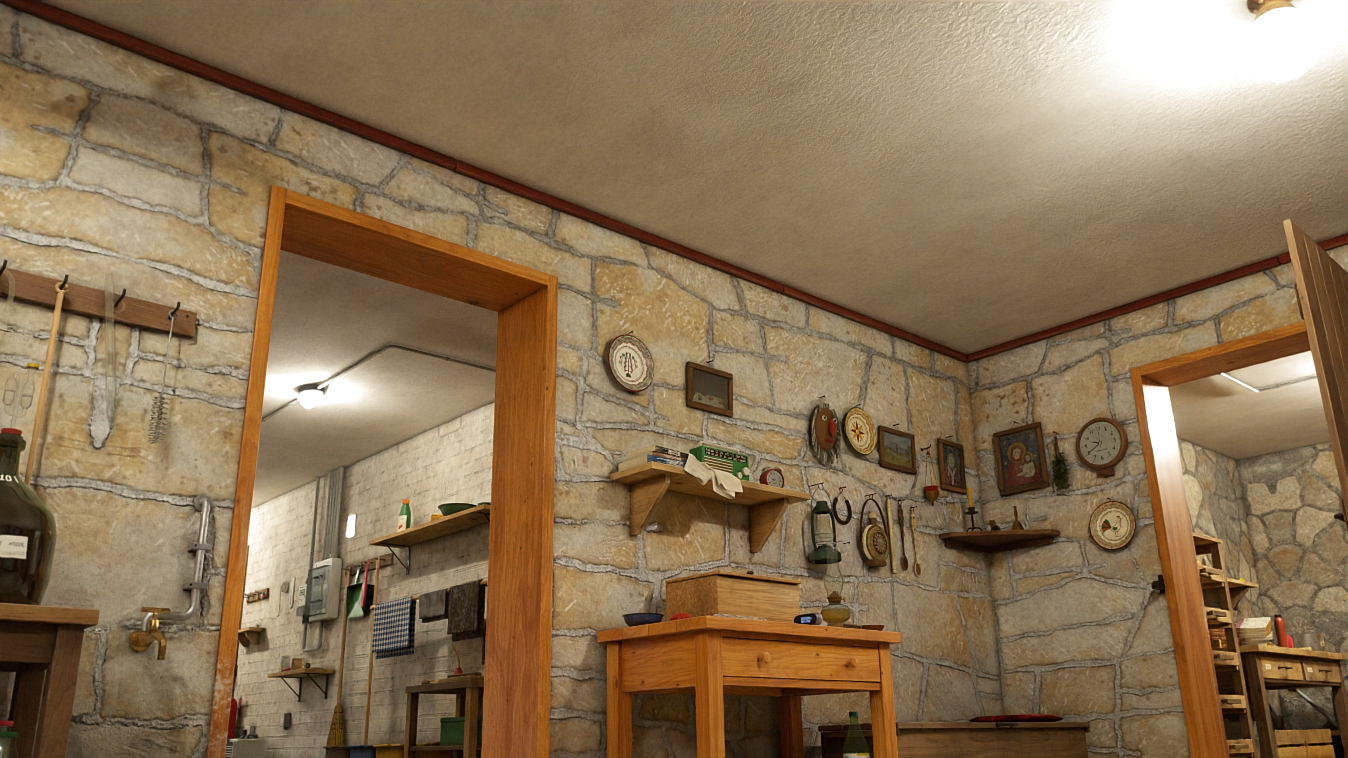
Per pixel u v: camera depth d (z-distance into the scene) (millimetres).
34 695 2375
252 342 3025
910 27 3020
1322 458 7371
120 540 2664
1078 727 4657
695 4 2910
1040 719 4477
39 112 2787
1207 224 4208
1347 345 3606
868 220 4129
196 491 2821
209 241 3014
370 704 6552
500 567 3659
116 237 2843
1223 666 5696
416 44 3050
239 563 2835
